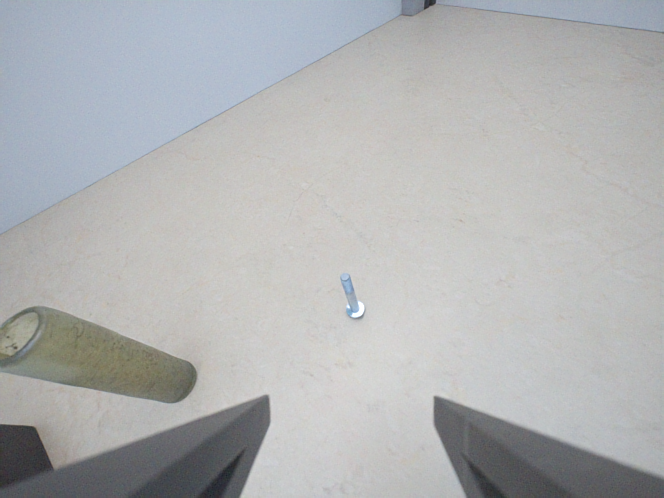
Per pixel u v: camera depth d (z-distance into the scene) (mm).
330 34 632
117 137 515
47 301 381
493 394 224
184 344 303
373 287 297
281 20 559
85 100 461
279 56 596
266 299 315
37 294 393
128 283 370
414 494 200
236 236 380
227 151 505
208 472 60
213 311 320
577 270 266
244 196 424
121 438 261
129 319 337
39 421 286
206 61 526
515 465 52
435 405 89
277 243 358
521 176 342
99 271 394
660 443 190
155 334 318
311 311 296
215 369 281
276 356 276
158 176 504
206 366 284
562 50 477
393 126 450
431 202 347
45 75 419
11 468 231
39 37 395
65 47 415
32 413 293
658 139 333
